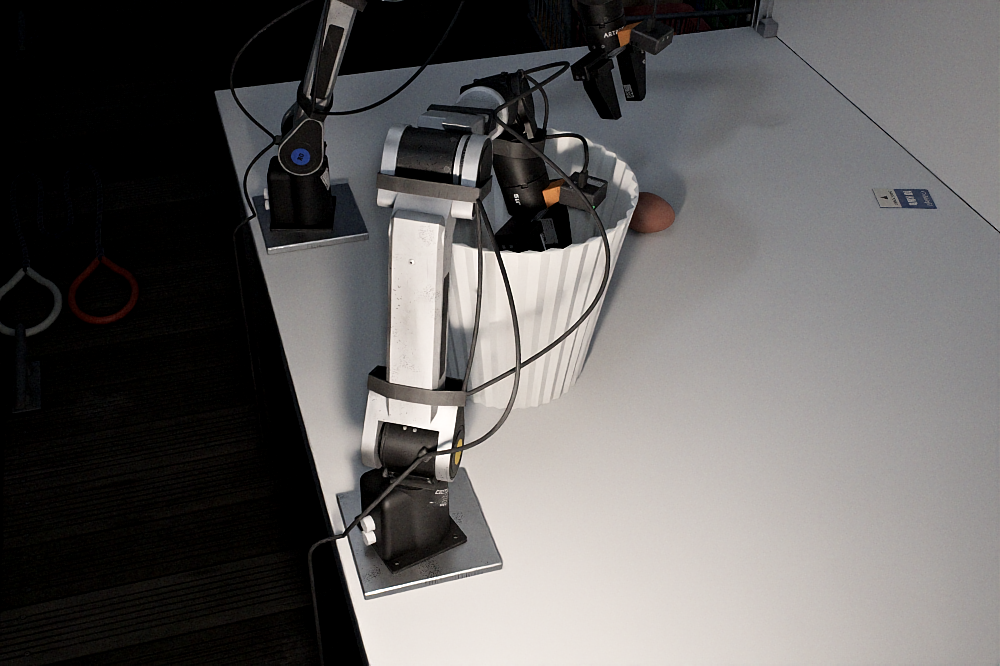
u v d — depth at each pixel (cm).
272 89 211.1
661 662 117.7
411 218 109.3
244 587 225.6
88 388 269.8
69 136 358.2
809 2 218.5
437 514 124.6
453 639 119.4
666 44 157.9
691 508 133.9
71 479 246.9
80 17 424.1
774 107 209.0
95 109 371.3
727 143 198.7
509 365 140.3
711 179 189.6
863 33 203.9
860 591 125.0
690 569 127.0
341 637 216.9
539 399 145.8
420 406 117.5
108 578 226.7
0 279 300.9
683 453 140.8
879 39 199.8
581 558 127.9
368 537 125.0
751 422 145.2
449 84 213.7
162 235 317.4
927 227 179.8
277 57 401.9
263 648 214.8
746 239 176.4
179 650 214.1
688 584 125.4
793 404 147.9
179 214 325.6
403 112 205.2
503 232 136.2
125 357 277.8
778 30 230.8
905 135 197.5
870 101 205.4
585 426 144.1
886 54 198.6
